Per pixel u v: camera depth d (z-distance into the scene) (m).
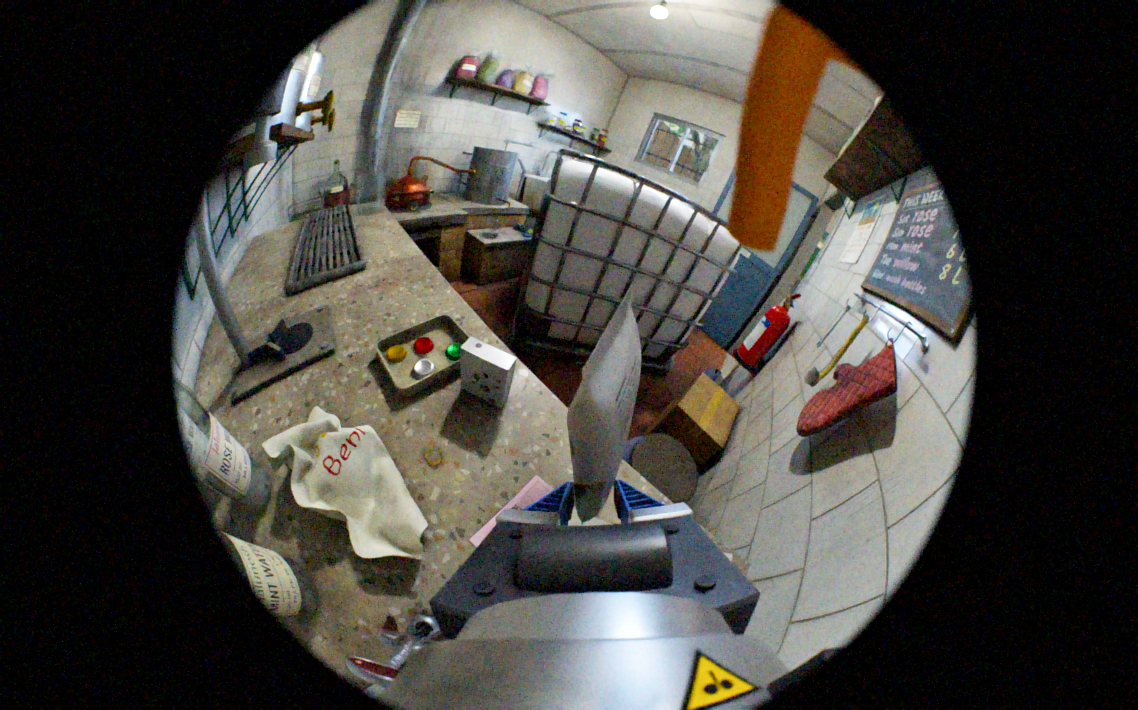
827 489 0.246
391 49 0.482
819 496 0.255
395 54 0.537
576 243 1.147
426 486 0.203
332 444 0.144
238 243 0.207
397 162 1.367
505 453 0.263
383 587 0.108
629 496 0.130
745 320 2.382
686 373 2.032
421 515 0.167
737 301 2.399
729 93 1.398
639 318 1.463
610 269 1.257
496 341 0.387
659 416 1.339
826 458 0.304
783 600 0.143
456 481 0.220
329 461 0.135
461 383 0.298
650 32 0.882
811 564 0.157
